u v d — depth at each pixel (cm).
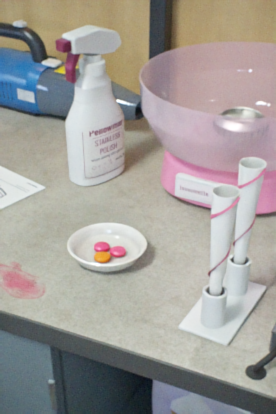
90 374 97.4
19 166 110.4
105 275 86.5
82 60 95.4
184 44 121.9
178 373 73.8
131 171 109.2
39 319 79.5
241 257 78.9
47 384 87.6
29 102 122.2
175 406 108.2
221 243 69.5
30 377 88.3
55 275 86.5
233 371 72.8
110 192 103.7
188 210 99.5
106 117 99.5
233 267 79.4
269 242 92.7
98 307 81.3
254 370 72.0
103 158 103.0
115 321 79.2
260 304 81.9
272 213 98.9
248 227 75.8
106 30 93.3
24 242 92.5
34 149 115.4
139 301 82.2
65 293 83.5
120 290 84.0
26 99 121.9
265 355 74.8
